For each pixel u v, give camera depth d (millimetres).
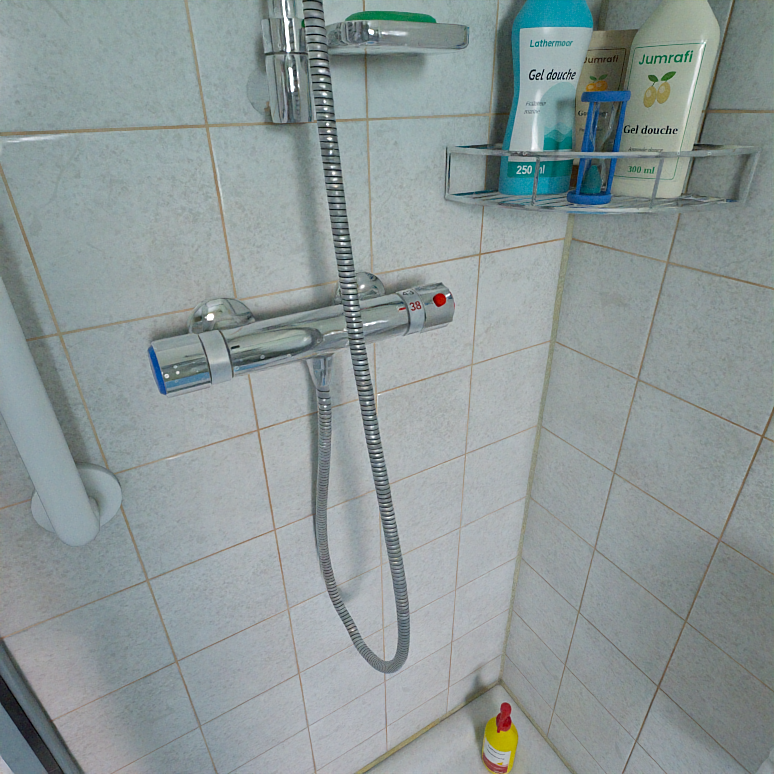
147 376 489
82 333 445
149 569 581
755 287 516
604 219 643
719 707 687
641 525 719
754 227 503
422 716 1076
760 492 565
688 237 560
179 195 438
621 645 817
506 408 786
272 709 805
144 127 406
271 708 803
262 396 561
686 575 677
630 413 686
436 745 1075
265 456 597
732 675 656
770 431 540
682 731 754
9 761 569
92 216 413
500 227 631
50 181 390
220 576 638
